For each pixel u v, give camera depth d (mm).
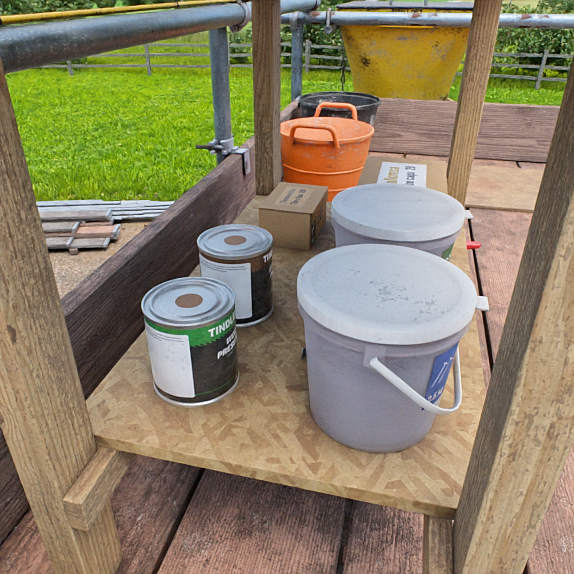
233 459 553
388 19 2062
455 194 1129
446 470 540
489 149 2222
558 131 308
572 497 773
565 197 279
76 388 534
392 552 698
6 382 460
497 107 2136
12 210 415
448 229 657
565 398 330
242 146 1588
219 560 688
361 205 723
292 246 987
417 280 541
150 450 572
